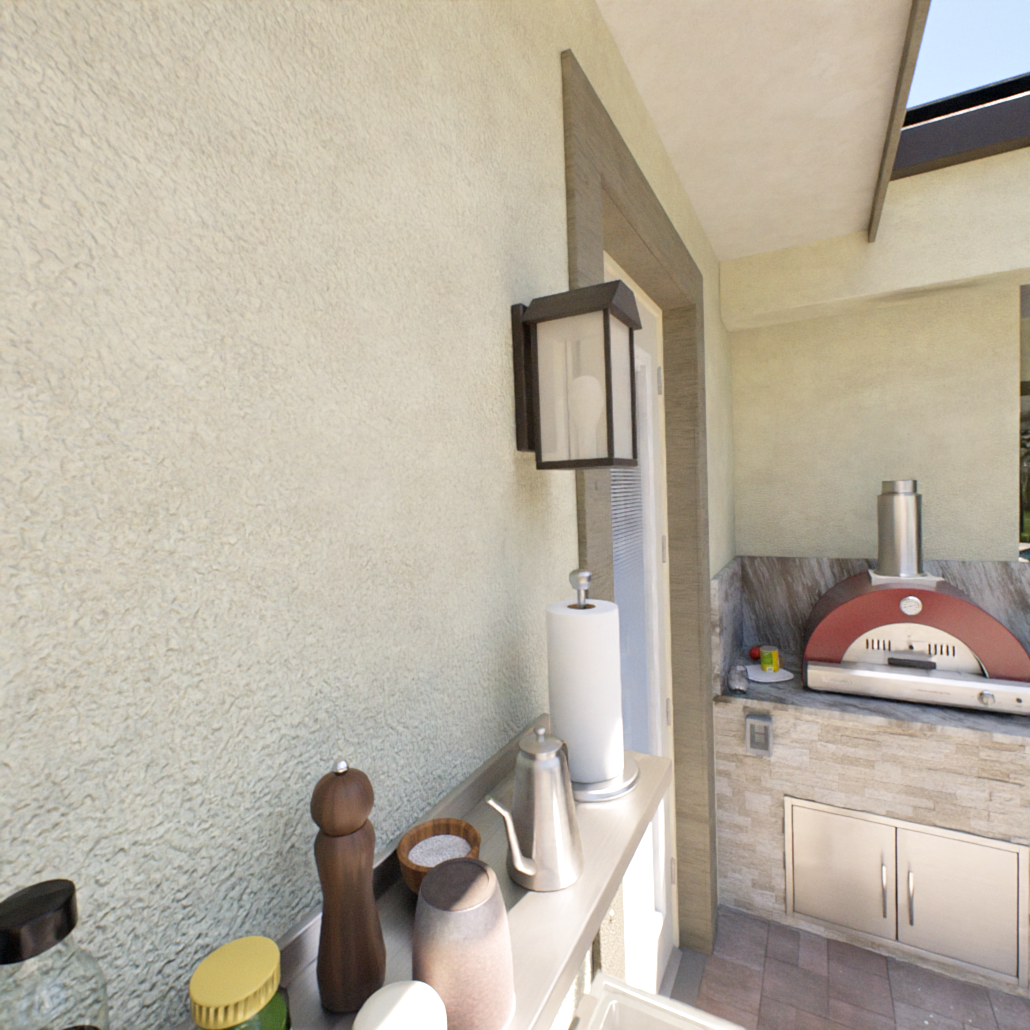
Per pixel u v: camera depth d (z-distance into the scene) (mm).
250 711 446
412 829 588
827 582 2782
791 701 2223
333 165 530
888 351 2627
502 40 821
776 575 2892
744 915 2332
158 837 384
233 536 435
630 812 682
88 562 349
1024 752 1880
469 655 725
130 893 368
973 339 2474
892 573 2338
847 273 2371
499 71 812
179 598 398
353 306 551
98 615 353
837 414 2742
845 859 2148
